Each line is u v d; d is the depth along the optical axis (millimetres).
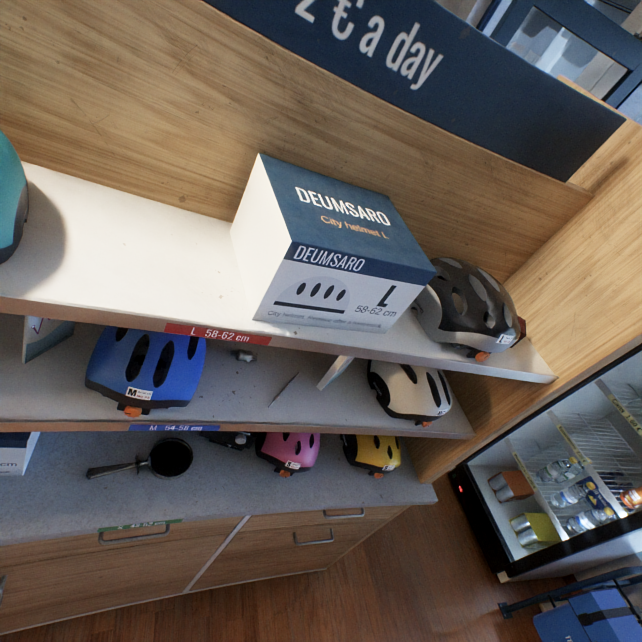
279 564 1662
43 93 669
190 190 817
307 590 1903
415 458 1447
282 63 698
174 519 1013
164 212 807
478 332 877
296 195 710
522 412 1137
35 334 773
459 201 981
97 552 1127
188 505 1043
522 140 913
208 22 644
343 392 1115
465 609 2195
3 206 548
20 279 576
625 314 969
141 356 900
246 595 1788
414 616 2051
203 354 885
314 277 678
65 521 927
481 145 898
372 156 847
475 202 994
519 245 1137
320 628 1837
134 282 656
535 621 2013
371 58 730
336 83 736
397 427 1120
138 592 1461
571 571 2482
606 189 1049
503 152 923
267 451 1162
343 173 859
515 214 1051
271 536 1395
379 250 714
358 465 1307
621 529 1876
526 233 1109
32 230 639
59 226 667
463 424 1253
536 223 1091
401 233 804
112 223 723
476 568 2378
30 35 622
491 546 2382
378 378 1151
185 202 832
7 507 906
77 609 1415
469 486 2519
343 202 779
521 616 2321
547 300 1121
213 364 985
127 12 621
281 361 1089
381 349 819
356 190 845
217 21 645
